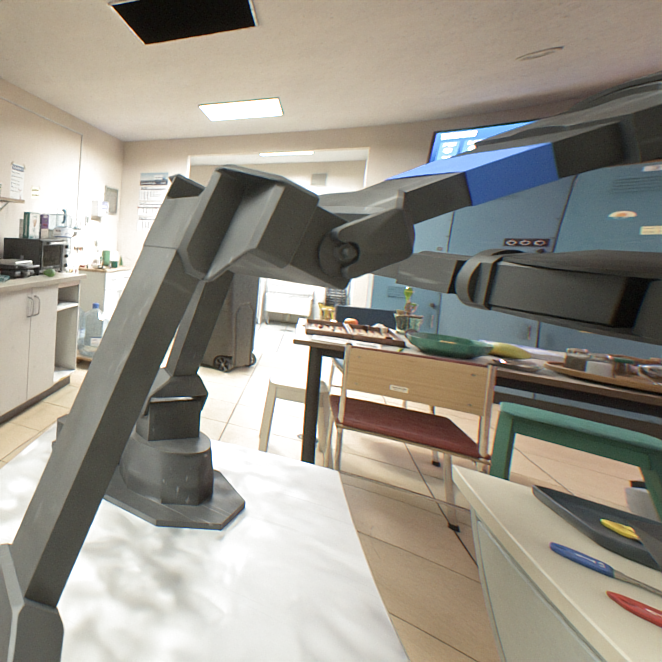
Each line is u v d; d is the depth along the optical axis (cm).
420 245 441.9
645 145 30.9
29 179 424.0
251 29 272.4
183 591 55.6
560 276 36.3
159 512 68.5
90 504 27.6
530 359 252.9
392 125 485.1
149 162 601.3
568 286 36.2
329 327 294.1
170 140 587.8
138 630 50.2
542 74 374.4
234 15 253.1
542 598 67.5
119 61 328.8
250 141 544.9
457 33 290.0
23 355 317.5
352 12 254.5
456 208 30.2
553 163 30.6
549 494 76.4
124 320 29.3
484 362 236.7
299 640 51.8
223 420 340.7
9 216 401.2
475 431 364.4
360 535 223.7
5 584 28.5
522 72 365.1
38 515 29.4
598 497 303.1
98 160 551.1
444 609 194.1
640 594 62.4
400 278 42.7
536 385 228.4
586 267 35.1
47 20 269.8
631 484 295.2
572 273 36.0
